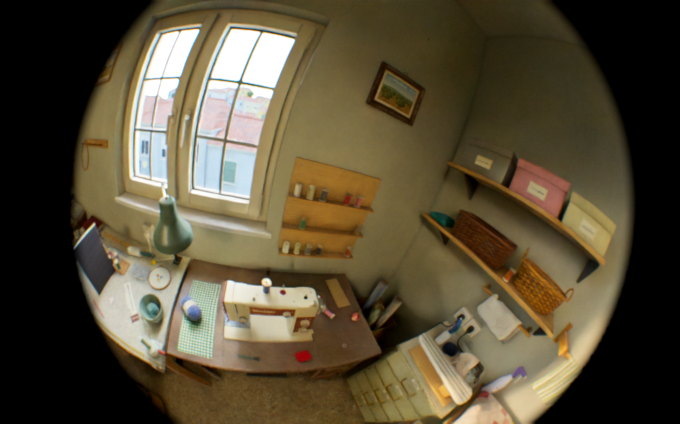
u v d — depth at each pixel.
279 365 0.413
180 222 0.317
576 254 0.234
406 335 0.975
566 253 0.286
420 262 1.059
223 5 0.218
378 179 0.810
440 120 0.790
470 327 0.576
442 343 0.595
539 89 0.376
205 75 0.382
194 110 0.428
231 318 0.422
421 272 1.031
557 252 0.331
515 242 0.543
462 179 0.878
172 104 0.359
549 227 0.393
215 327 0.418
